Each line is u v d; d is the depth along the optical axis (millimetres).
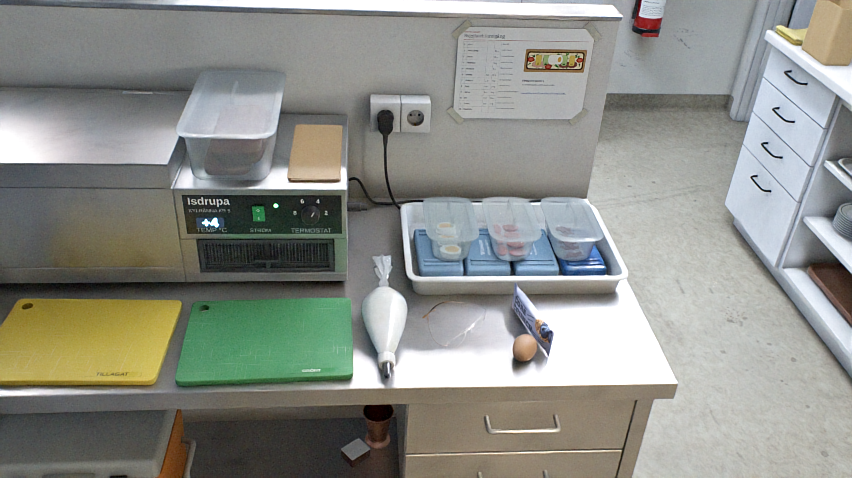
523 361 1397
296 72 1697
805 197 2957
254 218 1466
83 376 1314
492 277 1540
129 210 1443
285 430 2147
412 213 1769
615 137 4341
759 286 3208
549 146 1843
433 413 1411
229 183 1451
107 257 1495
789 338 2936
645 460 2406
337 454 2085
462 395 1362
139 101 1616
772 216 3151
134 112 1570
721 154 4221
